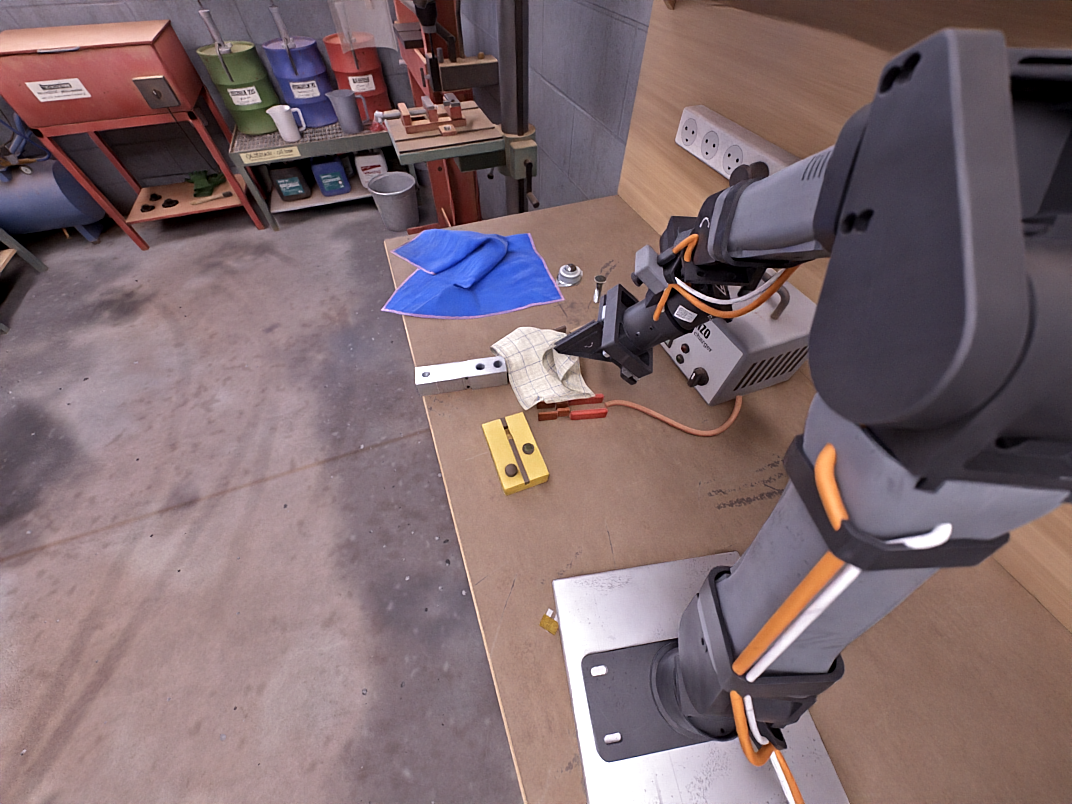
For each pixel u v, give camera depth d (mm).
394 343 1870
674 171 743
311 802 938
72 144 2239
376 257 2296
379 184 2406
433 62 1227
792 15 476
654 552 443
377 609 1187
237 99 2116
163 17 2006
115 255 2304
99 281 2155
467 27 1741
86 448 1521
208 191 2379
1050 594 402
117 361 1797
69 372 1756
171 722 1027
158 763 979
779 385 590
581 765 331
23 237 2418
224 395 1679
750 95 556
